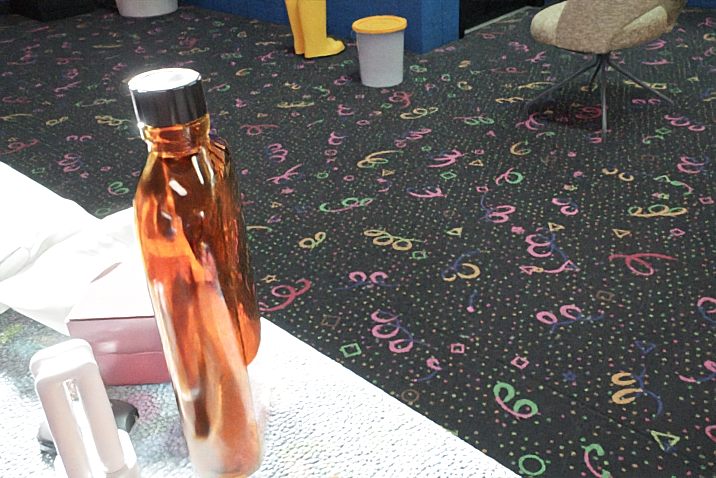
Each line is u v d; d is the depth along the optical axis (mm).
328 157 2977
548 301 2017
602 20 2723
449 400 1703
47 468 412
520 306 2005
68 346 338
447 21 4236
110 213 2654
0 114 3657
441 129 3161
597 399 1680
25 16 5511
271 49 4439
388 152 2982
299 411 436
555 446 1566
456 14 4276
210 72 4098
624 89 3429
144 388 464
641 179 2622
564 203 2504
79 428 342
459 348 1864
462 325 1946
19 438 434
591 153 2842
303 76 3940
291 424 427
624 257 2187
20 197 721
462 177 2734
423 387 1746
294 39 4234
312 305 2070
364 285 2142
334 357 1863
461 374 1778
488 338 1892
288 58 4252
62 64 4382
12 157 3167
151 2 5290
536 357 1817
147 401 453
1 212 694
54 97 3850
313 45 4157
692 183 2570
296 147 3089
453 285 2113
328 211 2564
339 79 3857
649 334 1871
